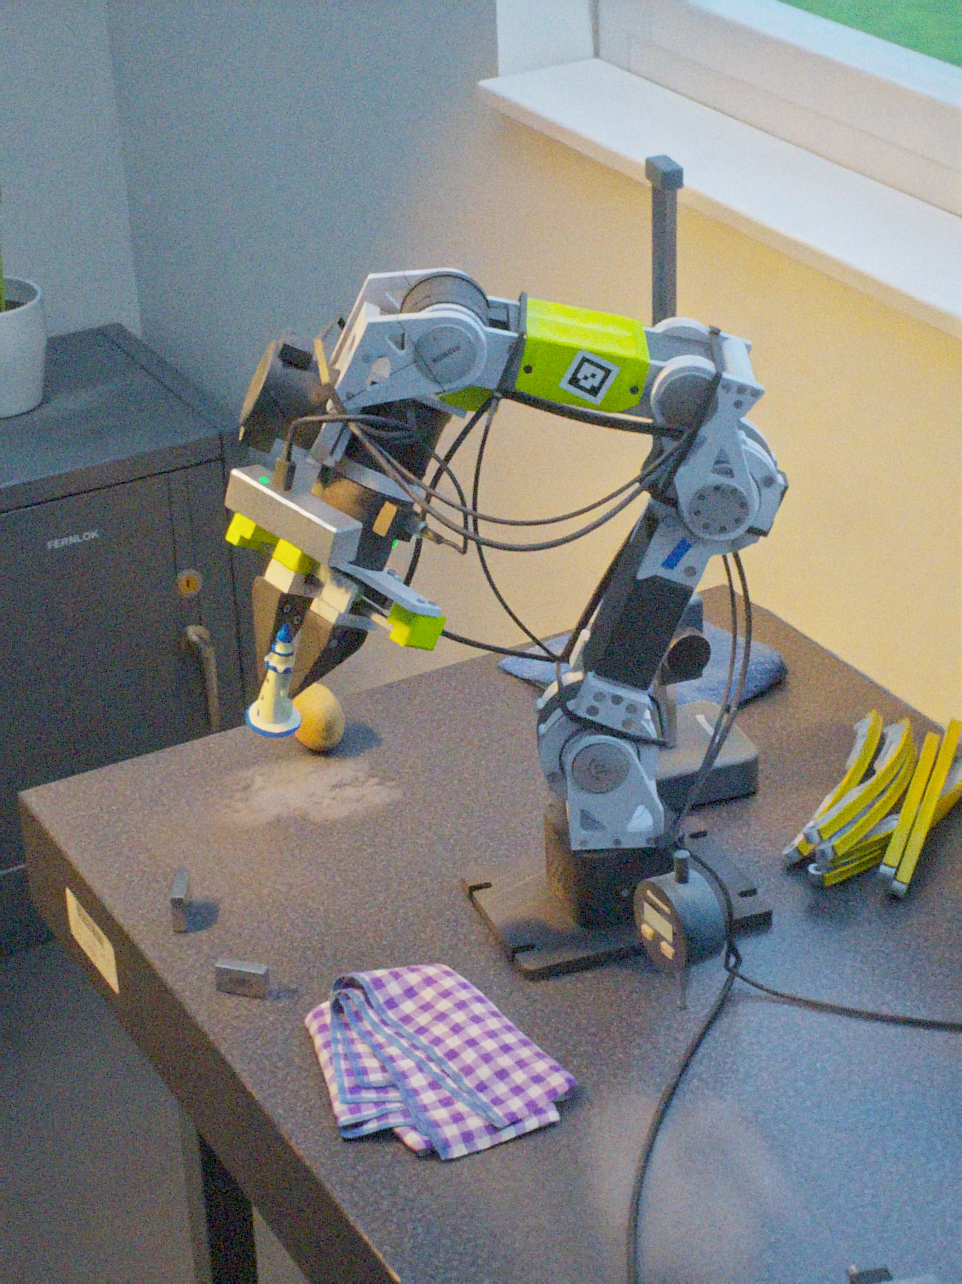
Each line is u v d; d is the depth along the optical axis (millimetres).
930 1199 1540
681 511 1644
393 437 1598
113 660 3184
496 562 2716
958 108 2021
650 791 1731
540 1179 1566
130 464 3086
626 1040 1680
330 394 1593
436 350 1581
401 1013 1682
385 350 1582
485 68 2464
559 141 2325
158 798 1959
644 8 2375
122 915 1825
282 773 1982
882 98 2099
